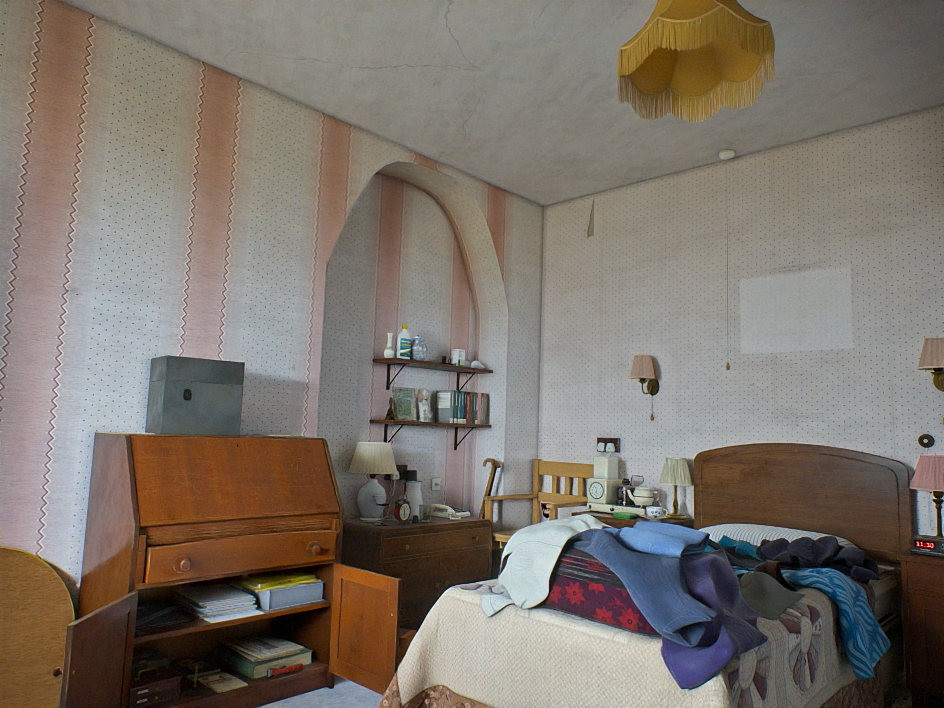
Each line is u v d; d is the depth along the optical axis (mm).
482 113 3415
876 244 3318
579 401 4403
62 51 2619
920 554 2798
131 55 2802
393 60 2956
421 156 3947
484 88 3168
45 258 2540
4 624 2322
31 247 2510
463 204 4341
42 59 2569
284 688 2666
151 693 2361
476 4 2552
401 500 3646
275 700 2636
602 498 3898
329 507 2832
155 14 2688
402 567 3514
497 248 4390
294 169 3329
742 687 1760
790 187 3625
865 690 2471
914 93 3093
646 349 4110
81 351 2611
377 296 4032
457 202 4348
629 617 1822
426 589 3624
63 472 2547
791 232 3598
